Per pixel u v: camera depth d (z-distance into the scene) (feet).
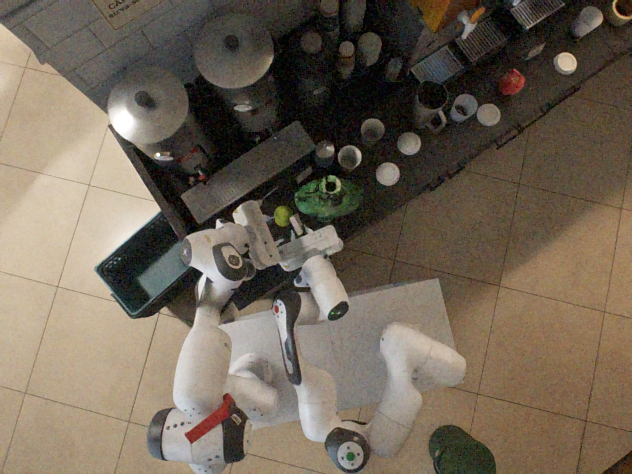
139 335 7.811
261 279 4.972
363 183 5.097
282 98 5.228
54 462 7.558
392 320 5.202
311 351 5.166
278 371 5.141
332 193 3.998
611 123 8.221
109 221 8.062
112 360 7.761
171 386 7.701
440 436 7.229
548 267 7.905
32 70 8.428
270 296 7.878
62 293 7.909
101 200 8.110
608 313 7.799
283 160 5.049
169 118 3.685
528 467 7.495
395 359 3.945
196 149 4.292
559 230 7.984
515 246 7.955
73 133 8.269
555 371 7.685
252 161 5.050
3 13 2.797
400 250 7.961
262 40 3.769
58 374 7.737
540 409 7.617
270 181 5.107
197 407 2.802
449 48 5.151
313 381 3.907
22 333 7.828
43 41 3.136
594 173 8.107
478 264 7.920
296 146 5.134
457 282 7.884
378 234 7.998
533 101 5.203
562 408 7.609
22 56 8.465
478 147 5.139
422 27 4.329
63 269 7.969
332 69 5.252
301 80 4.531
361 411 7.628
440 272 7.907
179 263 7.277
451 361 3.917
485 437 7.561
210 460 2.839
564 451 7.522
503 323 7.791
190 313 7.851
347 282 7.898
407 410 3.838
